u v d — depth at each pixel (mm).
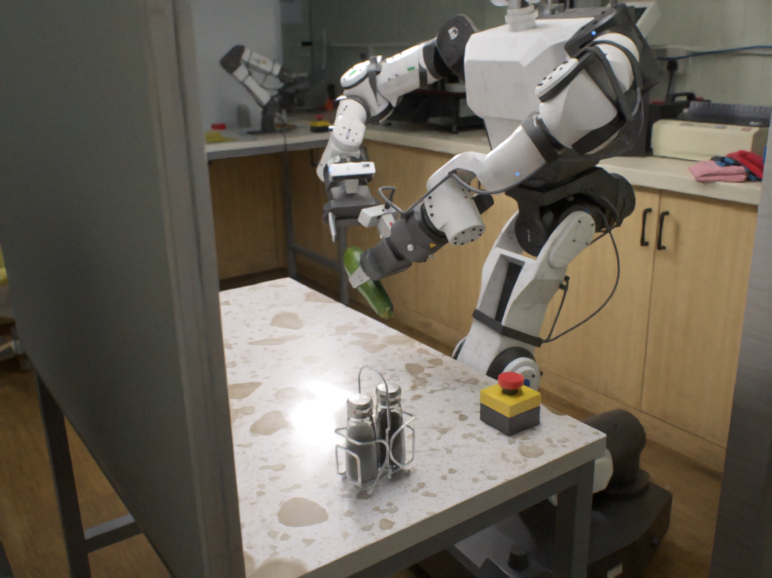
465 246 3171
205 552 795
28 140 1110
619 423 1969
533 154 1162
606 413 2009
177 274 703
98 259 908
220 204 4271
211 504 785
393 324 3649
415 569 1976
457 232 1245
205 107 3839
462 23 1667
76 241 985
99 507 2267
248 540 943
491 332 1663
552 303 2830
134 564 2018
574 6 2810
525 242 1693
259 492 1042
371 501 1016
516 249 1757
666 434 2522
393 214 1409
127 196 760
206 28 3744
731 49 2718
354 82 1805
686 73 2915
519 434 1178
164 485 865
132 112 695
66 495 1716
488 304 1719
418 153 3306
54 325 1235
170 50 657
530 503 1117
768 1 2614
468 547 1755
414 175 3360
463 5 3833
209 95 3835
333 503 1014
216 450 783
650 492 1987
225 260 4373
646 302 2479
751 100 2731
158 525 926
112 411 1010
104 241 868
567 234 1609
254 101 3978
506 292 1718
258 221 4434
